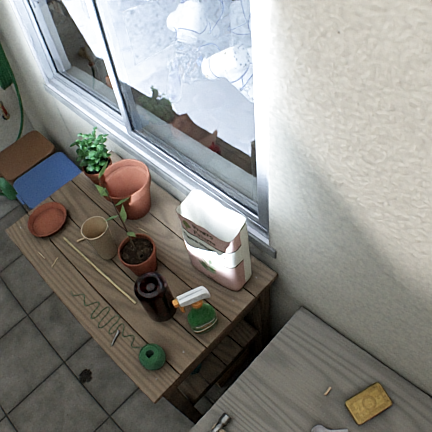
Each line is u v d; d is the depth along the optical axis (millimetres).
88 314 1206
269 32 686
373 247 877
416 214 721
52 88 1810
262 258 1332
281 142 868
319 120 744
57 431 1746
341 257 995
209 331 1171
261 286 1261
